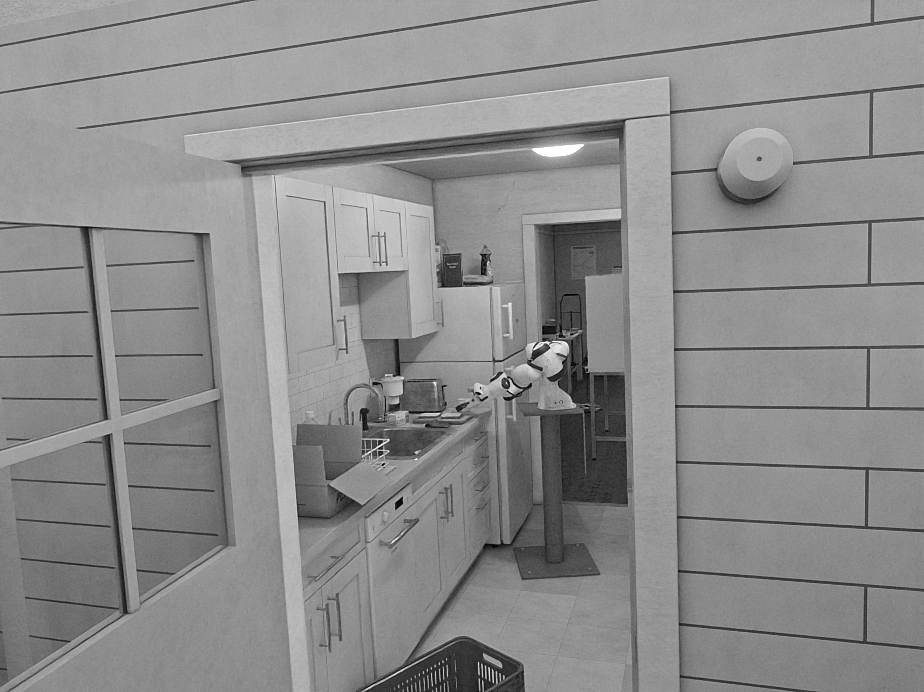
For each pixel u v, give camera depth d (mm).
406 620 3082
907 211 1262
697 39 1331
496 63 1447
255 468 1678
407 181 4811
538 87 1427
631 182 1378
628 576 4028
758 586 1411
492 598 3840
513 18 1426
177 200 1424
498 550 4485
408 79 1505
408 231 3952
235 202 1618
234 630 1585
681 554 1449
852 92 1267
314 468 2513
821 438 1346
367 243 3461
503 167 4807
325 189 3049
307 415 3306
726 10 1311
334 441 2836
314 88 1571
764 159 1163
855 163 1278
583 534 4683
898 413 1303
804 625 1394
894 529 1327
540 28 1413
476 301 4350
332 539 2409
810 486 1362
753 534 1403
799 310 1332
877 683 1367
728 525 1415
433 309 4341
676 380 1413
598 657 3217
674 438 1410
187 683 1426
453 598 3861
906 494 1314
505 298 4437
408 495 3113
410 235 3979
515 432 4641
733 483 1403
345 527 2500
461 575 3867
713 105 1336
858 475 1335
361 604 2692
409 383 4305
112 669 1234
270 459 1809
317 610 2375
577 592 3862
